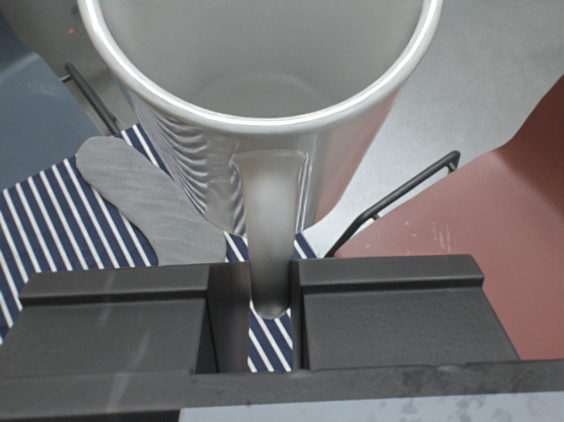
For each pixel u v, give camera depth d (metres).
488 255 0.828
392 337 0.059
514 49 1.526
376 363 0.056
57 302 0.065
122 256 0.531
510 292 0.803
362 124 0.112
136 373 0.052
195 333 0.061
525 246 0.834
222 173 0.129
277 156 0.108
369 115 0.109
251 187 0.111
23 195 0.562
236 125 0.100
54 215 0.551
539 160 0.844
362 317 0.062
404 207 0.853
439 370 0.051
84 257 0.532
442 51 1.531
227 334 0.087
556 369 0.051
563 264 0.821
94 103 0.971
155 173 0.559
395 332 0.060
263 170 0.109
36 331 0.062
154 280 0.066
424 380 0.050
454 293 0.066
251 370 0.484
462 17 1.578
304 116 0.102
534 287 0.808
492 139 1.411
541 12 1.576
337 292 0.066
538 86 1.473
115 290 0.065
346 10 0.166
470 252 0.829
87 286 0.066
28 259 0.533
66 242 0.539
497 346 0.058
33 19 1.619
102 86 1.514
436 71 1.503
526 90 1.469
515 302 0.796
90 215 0.550
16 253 0.536
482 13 1.582
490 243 0.837
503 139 1.410
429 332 0.060
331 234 1.317
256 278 0.124
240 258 0.527
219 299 0.078
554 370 0.051
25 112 0.958
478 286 0.066
